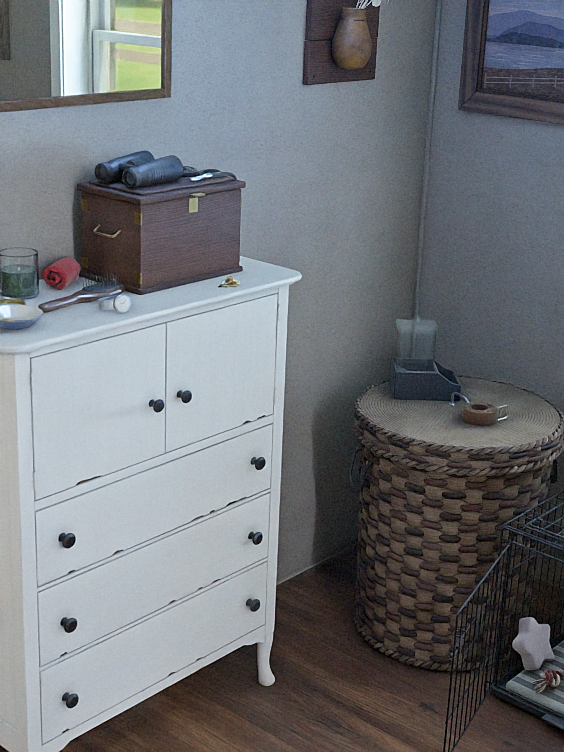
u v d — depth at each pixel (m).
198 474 2.732
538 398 3.332
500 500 3.070
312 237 3.349
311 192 3.298
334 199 3.379
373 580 3.270
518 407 3.259
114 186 2.585
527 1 3.313
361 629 3.367
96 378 2.430
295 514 3.610
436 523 3.091
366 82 3.356
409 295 3.769
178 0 2.781
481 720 3.032
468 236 3.621
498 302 3.602
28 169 2.588
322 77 3.186
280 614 3.472
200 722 2.980
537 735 2.983
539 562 3.711
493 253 3.576
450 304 3.718
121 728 2.946
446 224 3.663
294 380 3.447
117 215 2.581
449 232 3.662
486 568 3.126
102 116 2.701
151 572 2.696
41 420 2.350
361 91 3.350
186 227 2.640
